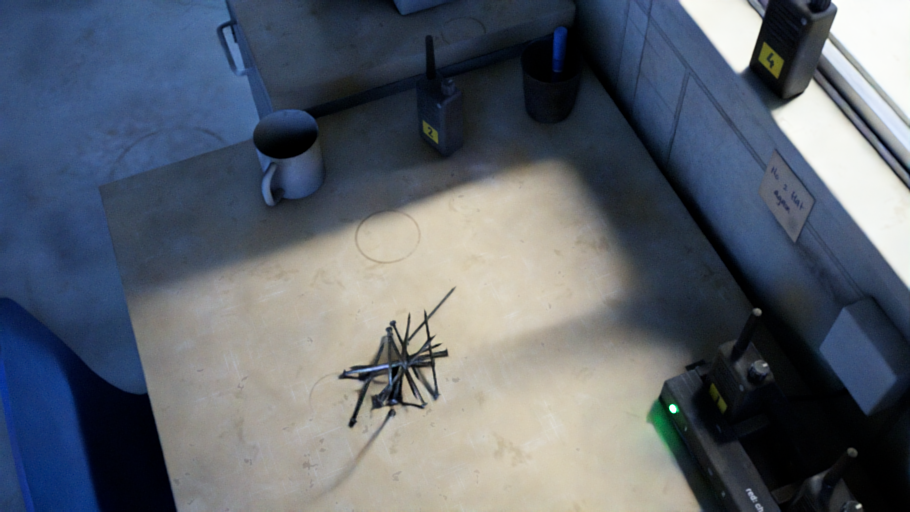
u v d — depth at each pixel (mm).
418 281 1177
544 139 1301
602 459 1042
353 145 1303
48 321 2021
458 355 1118
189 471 1046
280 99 1309
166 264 1201
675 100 1208
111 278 2079
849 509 867
